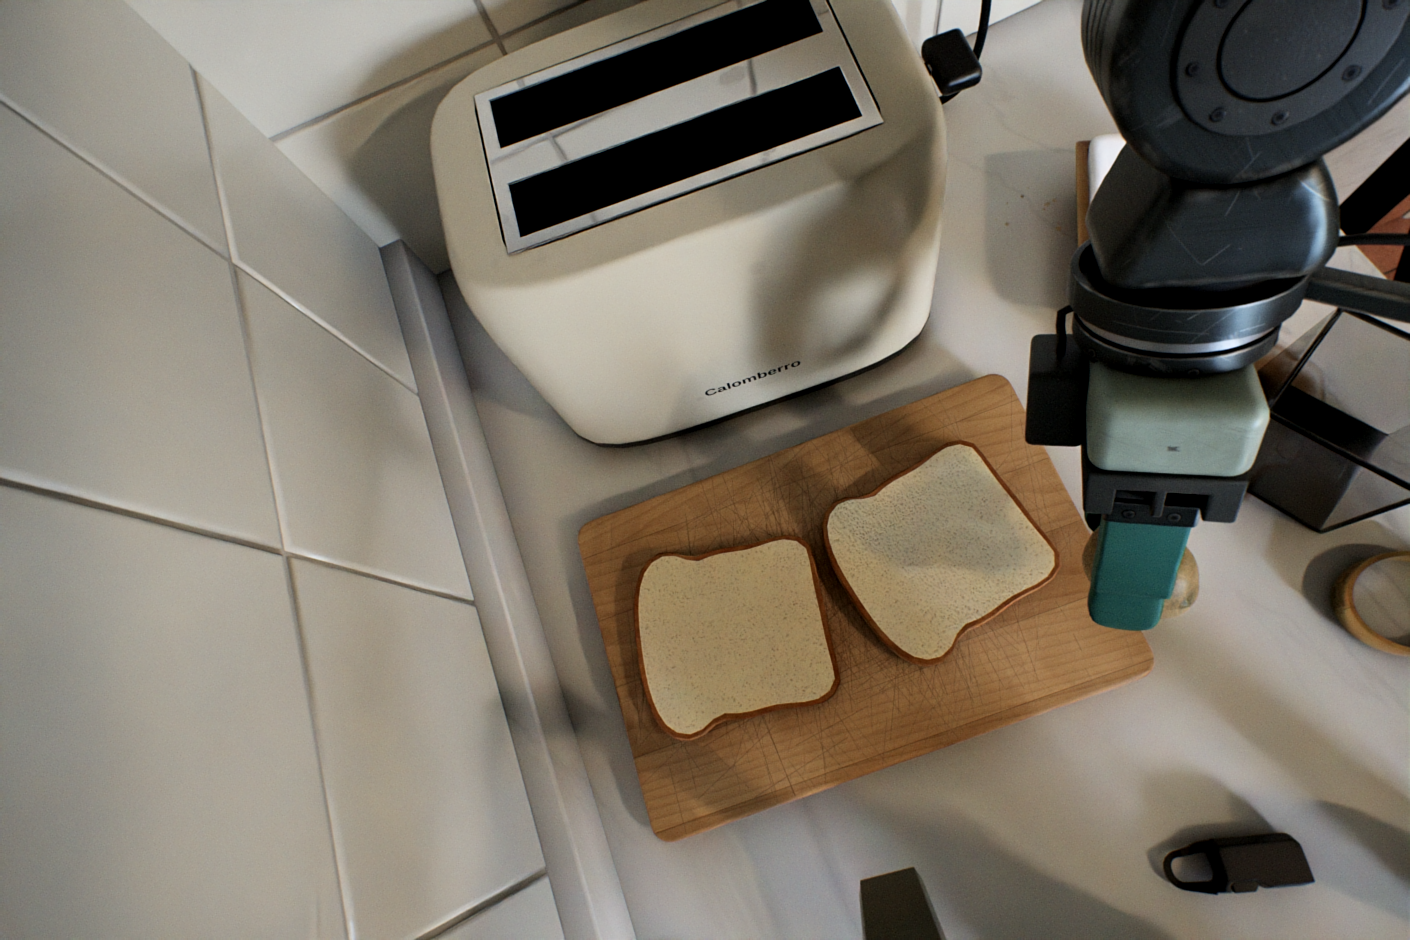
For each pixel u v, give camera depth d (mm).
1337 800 375
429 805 301
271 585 266
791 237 330
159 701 205
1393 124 1043
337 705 273
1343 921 360
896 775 409
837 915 391
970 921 381
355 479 354
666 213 322
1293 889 366
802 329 403
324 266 423
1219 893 370
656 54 363
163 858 188
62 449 211
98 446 222
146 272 276
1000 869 387
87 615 196
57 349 224
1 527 185
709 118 339
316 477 323
